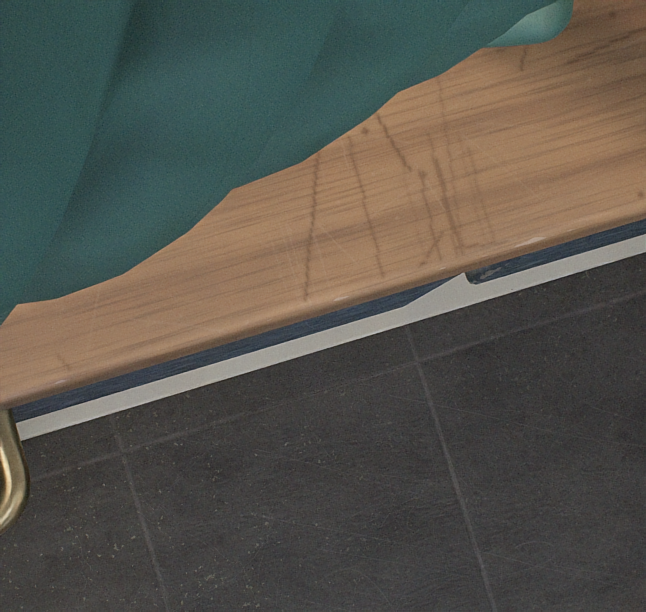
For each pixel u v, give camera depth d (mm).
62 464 1220
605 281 1294
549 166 439
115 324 418
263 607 1229
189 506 1230
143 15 66
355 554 1243
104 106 69
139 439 1230
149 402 1234
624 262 1298
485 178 436
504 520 1262
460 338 1273
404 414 1260
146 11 66
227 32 70
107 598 1214
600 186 440
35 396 421
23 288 65
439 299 1163
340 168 431
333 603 1237
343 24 85
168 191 77
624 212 441
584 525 1271
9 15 55
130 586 1217
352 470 1250
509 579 1258
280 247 426
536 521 1266
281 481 1241
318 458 1247
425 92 436
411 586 1247
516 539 1262
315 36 73
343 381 1256
